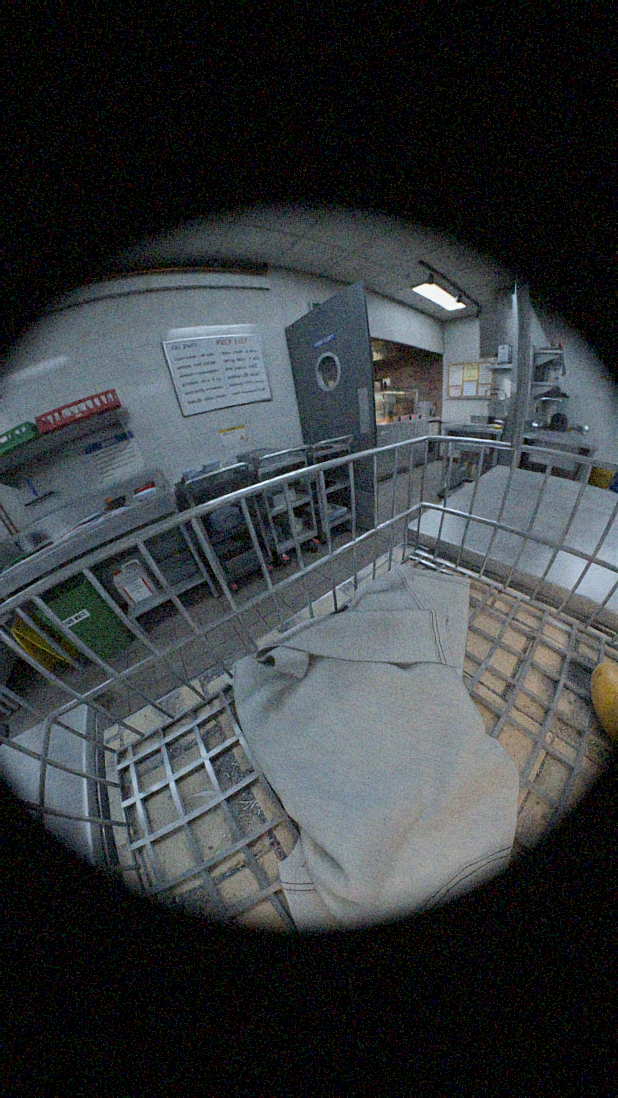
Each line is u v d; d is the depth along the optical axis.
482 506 0.440
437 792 0.120
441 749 0.142
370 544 2.047
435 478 3.343
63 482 1.310
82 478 1.387
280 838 0.124
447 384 3.376
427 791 0.126
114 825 0.114
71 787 0.136
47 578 0.105
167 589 0.157
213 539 1.485
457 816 0.107
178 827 0.128
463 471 2.295
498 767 0.115
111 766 0.171
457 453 3.938
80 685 1.215
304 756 0.161
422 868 0.087
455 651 0.218
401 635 0.236
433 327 2.731
